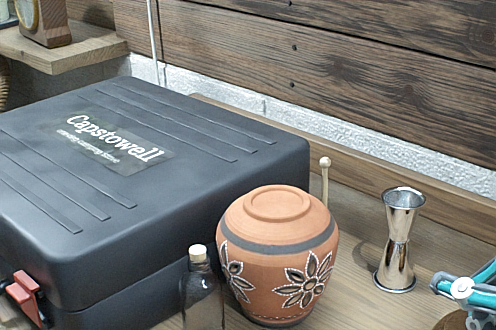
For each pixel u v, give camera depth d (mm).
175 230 600
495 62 672
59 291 539
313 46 855
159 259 597
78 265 531
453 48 704
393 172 800
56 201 609
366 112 828
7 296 668
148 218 578
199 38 1021
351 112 847
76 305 545
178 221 599
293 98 916
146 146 714
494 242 723
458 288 273
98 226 566
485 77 687
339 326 616
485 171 731
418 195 640
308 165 721
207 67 1032
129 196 614
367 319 623
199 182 636
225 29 970
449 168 762
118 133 749
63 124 780
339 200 835
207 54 1021
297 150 699
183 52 1064
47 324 574
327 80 858
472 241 738
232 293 668
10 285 573
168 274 612
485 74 686
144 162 678
